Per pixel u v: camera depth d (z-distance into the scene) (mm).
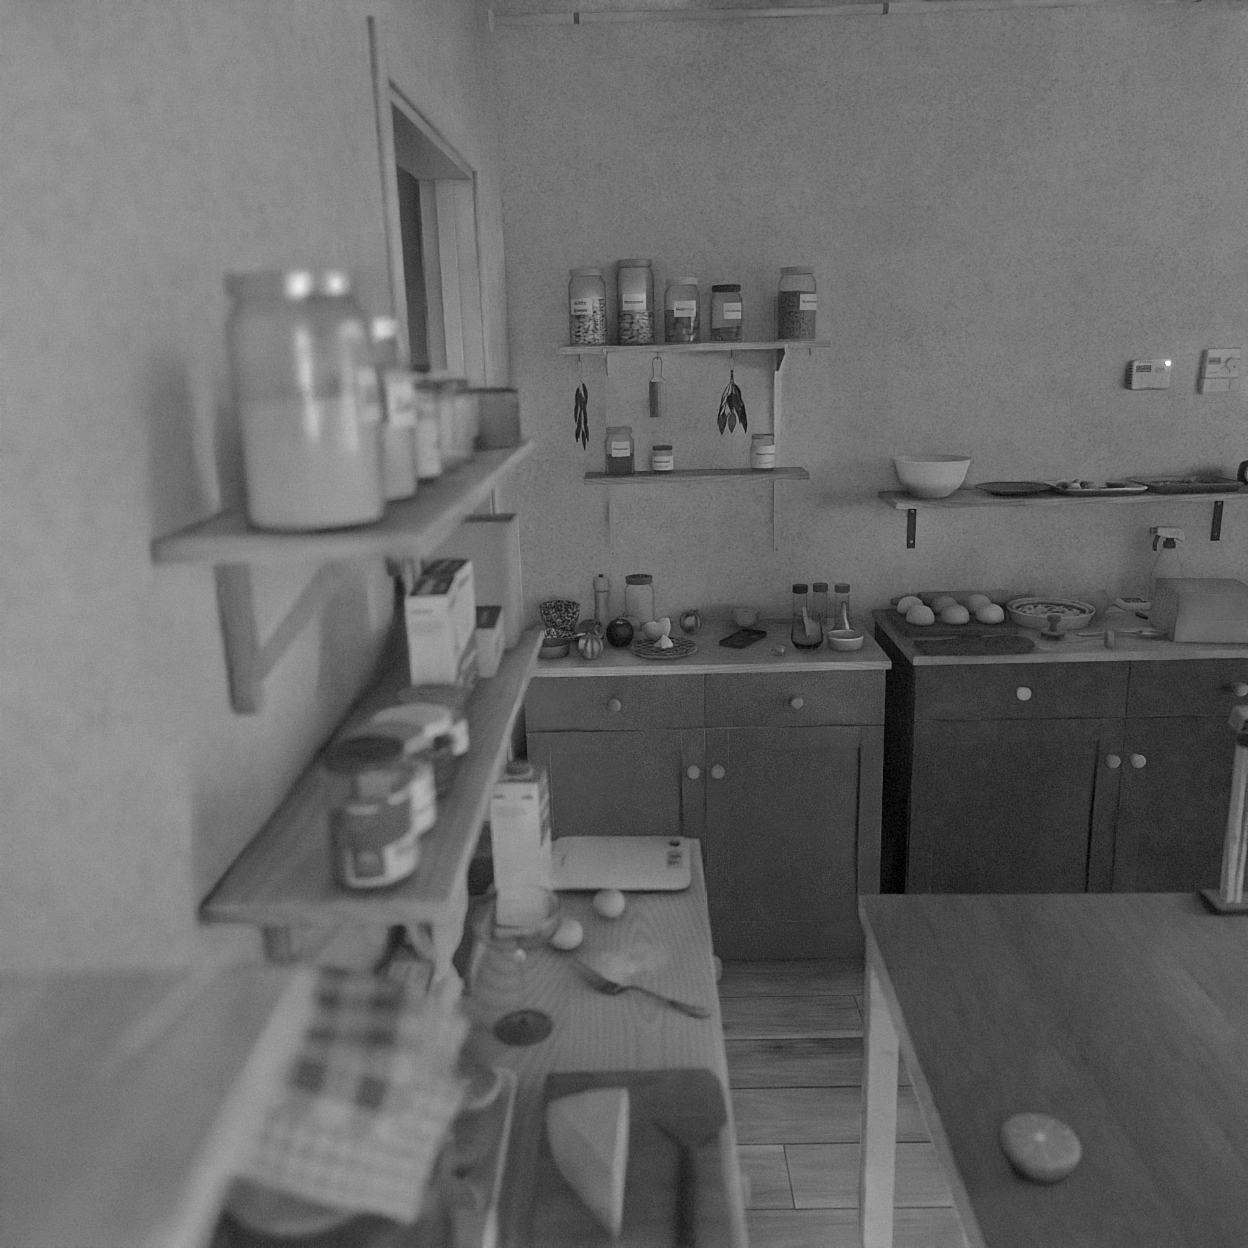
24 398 658
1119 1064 1283
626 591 3224
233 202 1004
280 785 1090
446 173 2357
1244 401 3082
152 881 809
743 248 2988
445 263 2474
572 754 2866
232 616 942
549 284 3013
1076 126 2910
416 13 1873
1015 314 3027
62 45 714
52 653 681
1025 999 1410
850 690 2811
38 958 660
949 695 2777
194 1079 393
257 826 1025
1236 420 3095
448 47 2185
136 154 813
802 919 2979
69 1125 372
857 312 3027
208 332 938
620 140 2923
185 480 883
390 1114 615
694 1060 1253
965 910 1630
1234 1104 1214
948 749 2821
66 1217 333
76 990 450
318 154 1275
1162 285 3007
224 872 944
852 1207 2175
